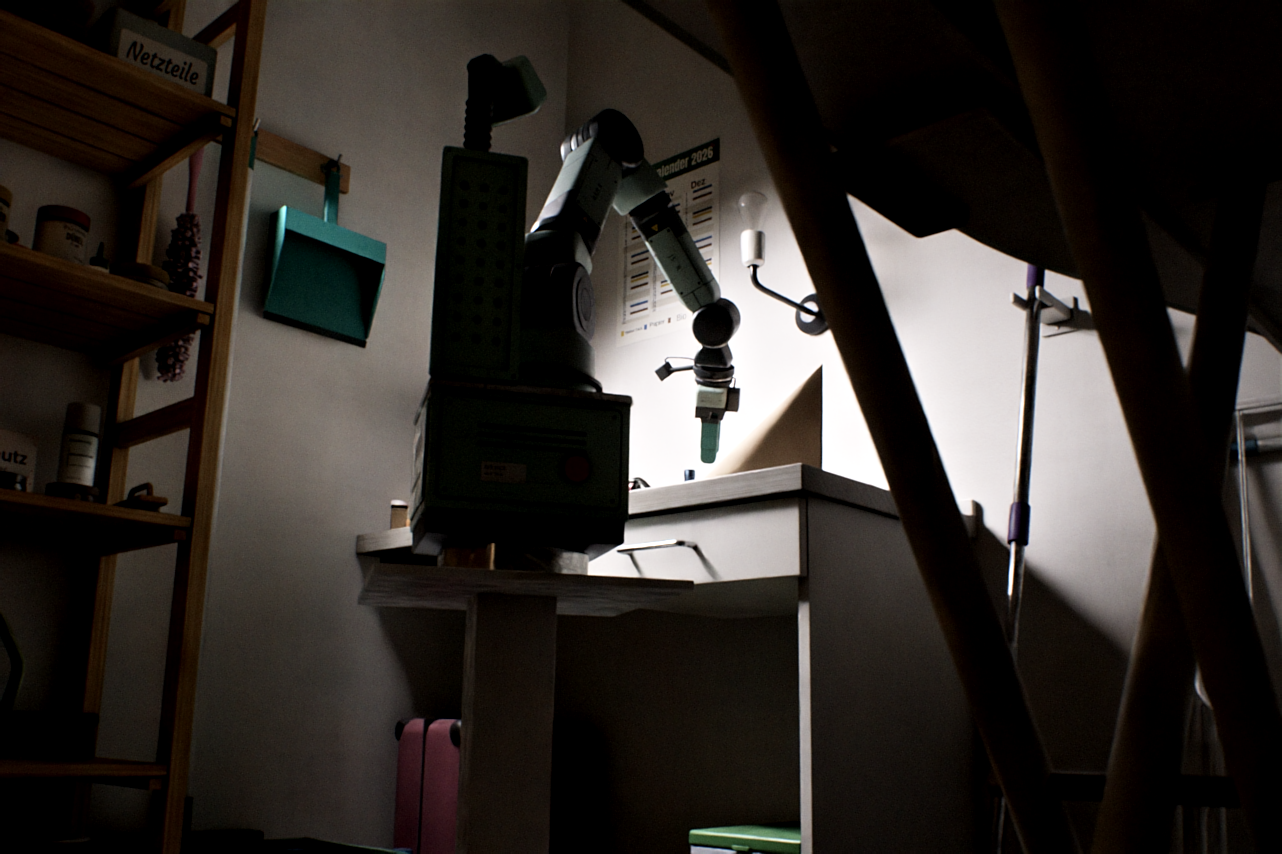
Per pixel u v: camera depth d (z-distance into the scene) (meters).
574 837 2.244
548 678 1.403
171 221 2.062
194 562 1.619
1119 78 0.586
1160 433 0.339
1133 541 1.772
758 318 2.361
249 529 2.096
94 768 1.477
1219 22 0.536
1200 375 0.543
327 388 2.265
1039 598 1.857
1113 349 0.336
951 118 0.594
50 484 1.547
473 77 1.491
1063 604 1.828
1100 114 0.314
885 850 1.620
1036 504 1.889
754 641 2.222
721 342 1.843
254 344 2.156
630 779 2.370
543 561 1.388
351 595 2.241
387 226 2.433
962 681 0.425
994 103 0.612
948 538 0.401
